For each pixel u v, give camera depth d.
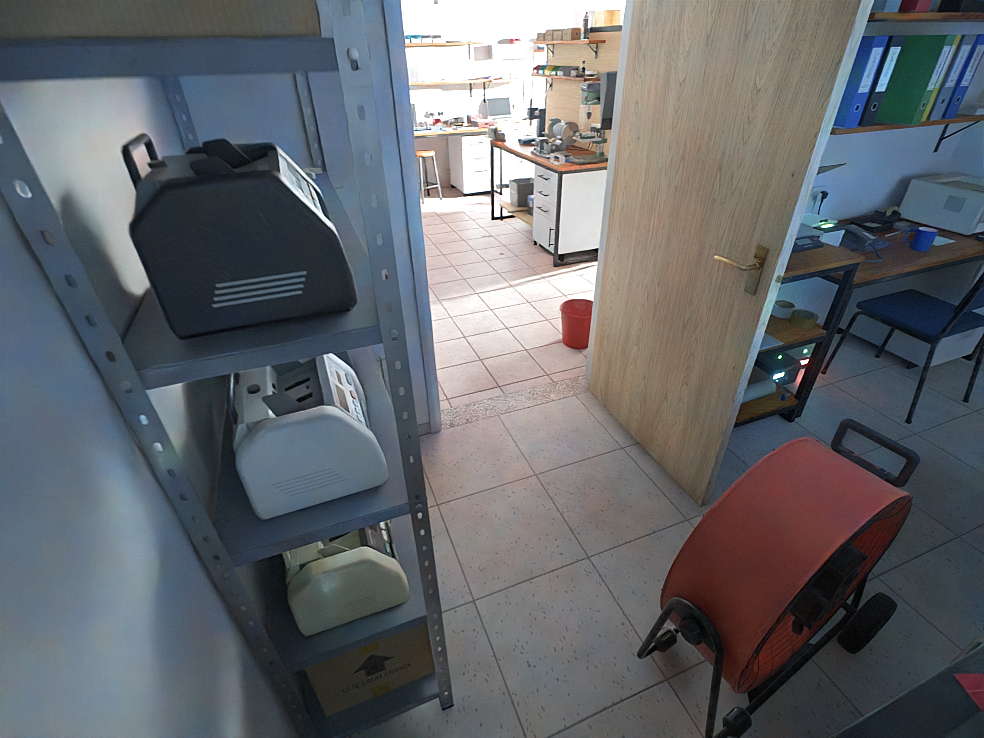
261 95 1.481
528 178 5.150
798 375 2.773
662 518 1.955
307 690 1.350
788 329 2.164
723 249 1.591
